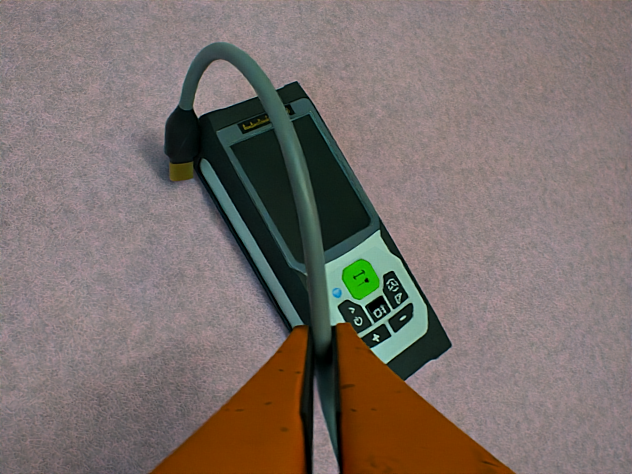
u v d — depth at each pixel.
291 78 0.259
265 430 0.091
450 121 0.294
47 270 0.191
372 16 0.293
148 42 0.233
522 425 0.256
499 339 0.265
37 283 0.188
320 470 0.210
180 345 0.202
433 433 0.086
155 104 0.226
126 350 0.194
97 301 0.195
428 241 0.264
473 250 0.274
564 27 0.363
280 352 0.124
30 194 0.196
